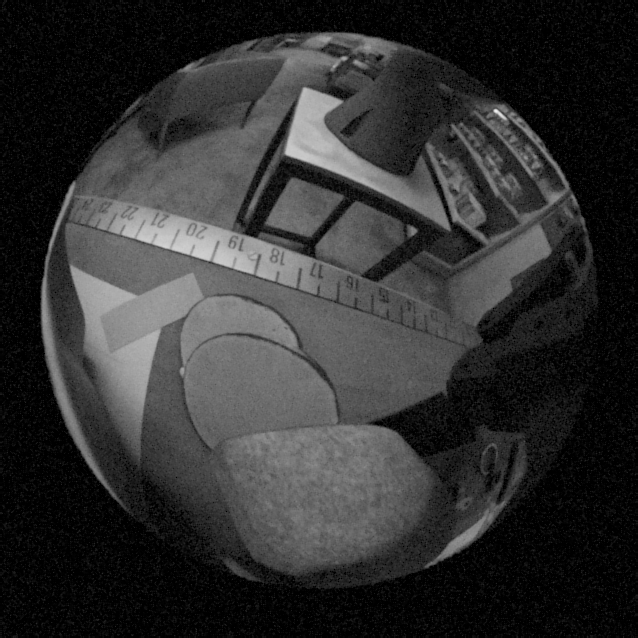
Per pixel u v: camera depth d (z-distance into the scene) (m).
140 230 0.122
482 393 0.058
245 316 0.101
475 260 1.579
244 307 0.101
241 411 0.091
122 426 0.087
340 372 0.152
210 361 0.093
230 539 0.086
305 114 0.456
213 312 0.105
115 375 0.095
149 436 0.094
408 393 0.169
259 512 0.050
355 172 0.436
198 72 0.604
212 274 0.137
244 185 1.327
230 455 0.061
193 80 0.657
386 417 0.079
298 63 2.817
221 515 0.092
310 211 1.465
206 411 0.097
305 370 0.081
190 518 0.083
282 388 0.084
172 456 0.096
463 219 1.391
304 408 0.082
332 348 0.155
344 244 1.489
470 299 1.584
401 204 0.471
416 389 0.173
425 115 0.367
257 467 0.056
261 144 1.507
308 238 1.211
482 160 1.289
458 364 0.064
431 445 0.073
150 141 1.126
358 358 0.160
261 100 1.750
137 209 0.124
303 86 2.235
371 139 0.436
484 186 1.547
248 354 0.087
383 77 0.335
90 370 0.086
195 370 0.096
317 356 0.149
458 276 1.730
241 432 0.092
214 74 0.721
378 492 0.050
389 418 0.078
